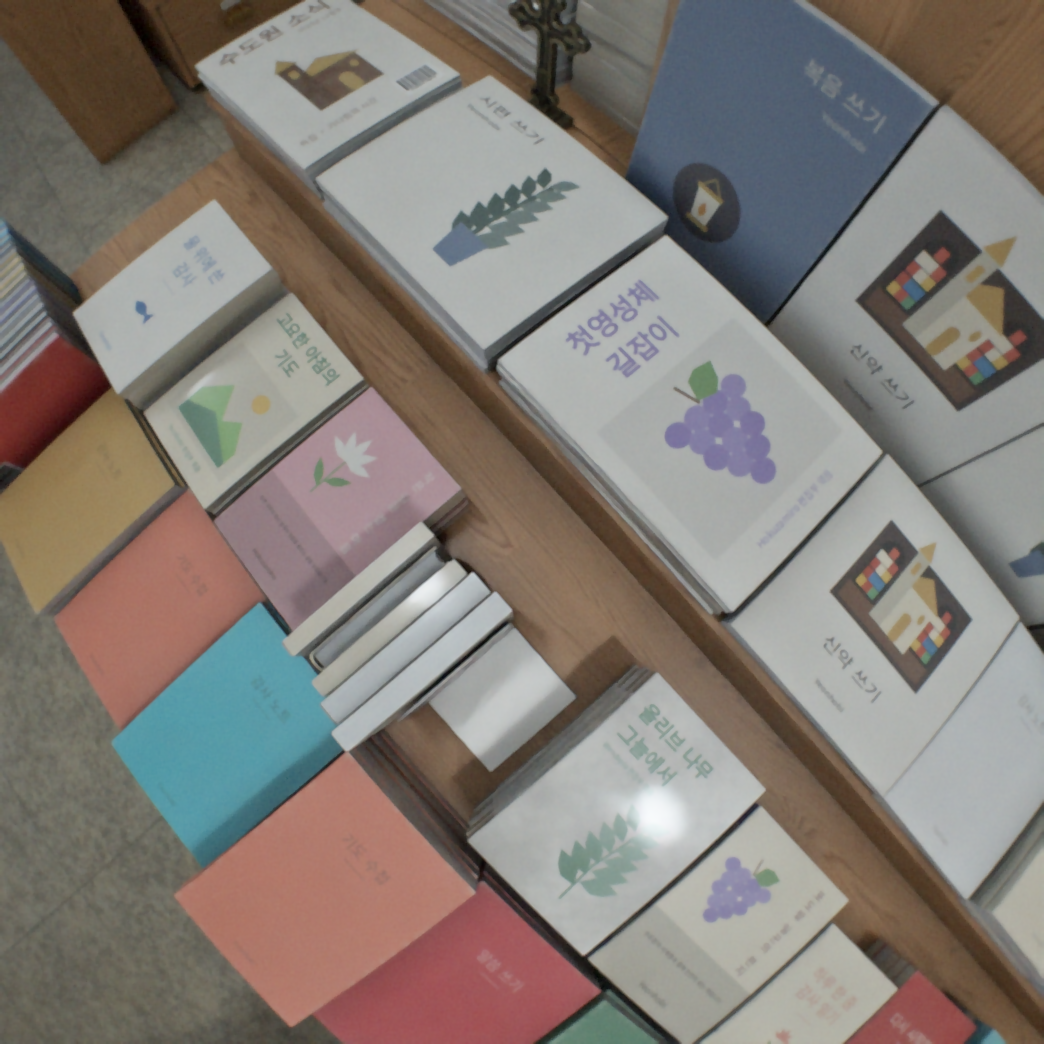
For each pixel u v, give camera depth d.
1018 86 0.233
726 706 0.570
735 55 0.354
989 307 0.336
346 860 0.421
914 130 0.298
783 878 0.451
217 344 0.555
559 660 0.577
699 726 0.472
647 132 0.471
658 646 0.582
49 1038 0.906
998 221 0.293
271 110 0.520
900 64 0.282
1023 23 0.205
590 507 0.540
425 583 0.402
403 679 0.373
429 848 0.425
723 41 0.352
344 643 0.413
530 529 0.602
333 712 0.377
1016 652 0.452
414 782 0.513
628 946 0.438
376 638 0.394
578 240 0.494
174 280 0.521
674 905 0.446
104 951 0.973
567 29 0.446
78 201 1.349
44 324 0.484
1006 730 0.438
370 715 0.368
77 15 0.978
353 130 0.514
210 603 0.538
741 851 0.457
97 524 0.534
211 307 0.515
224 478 0.518
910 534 0.468
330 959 0.402
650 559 0.487
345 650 0.409
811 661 0.445
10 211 1.348
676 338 0.470
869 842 0.541
